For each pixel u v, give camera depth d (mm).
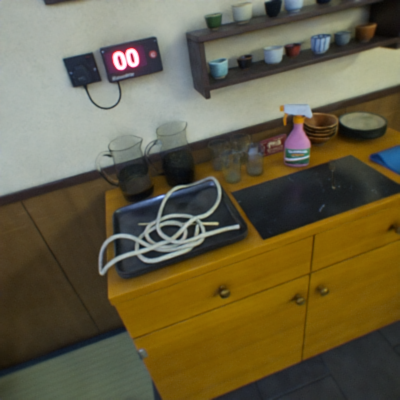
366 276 944
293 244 757
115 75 836
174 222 805
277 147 1069
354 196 810
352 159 957
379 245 874
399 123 1290
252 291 810
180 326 798
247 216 815
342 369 1150
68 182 985
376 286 997
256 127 1082
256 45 944
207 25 800
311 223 756
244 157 1084
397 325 1250
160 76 910
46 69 816
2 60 778
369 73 1117
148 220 849
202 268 703
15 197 960
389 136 1039
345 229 788
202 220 812
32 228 1047
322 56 886
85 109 897
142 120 963
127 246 774
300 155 948
